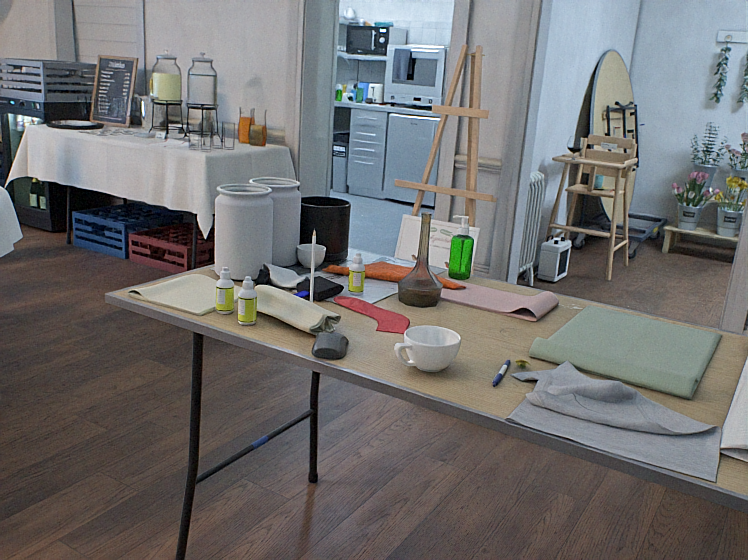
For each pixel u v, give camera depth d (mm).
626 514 2274
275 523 2111
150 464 2364
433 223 3586
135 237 4505
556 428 1148
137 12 4964
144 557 1932
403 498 2276
